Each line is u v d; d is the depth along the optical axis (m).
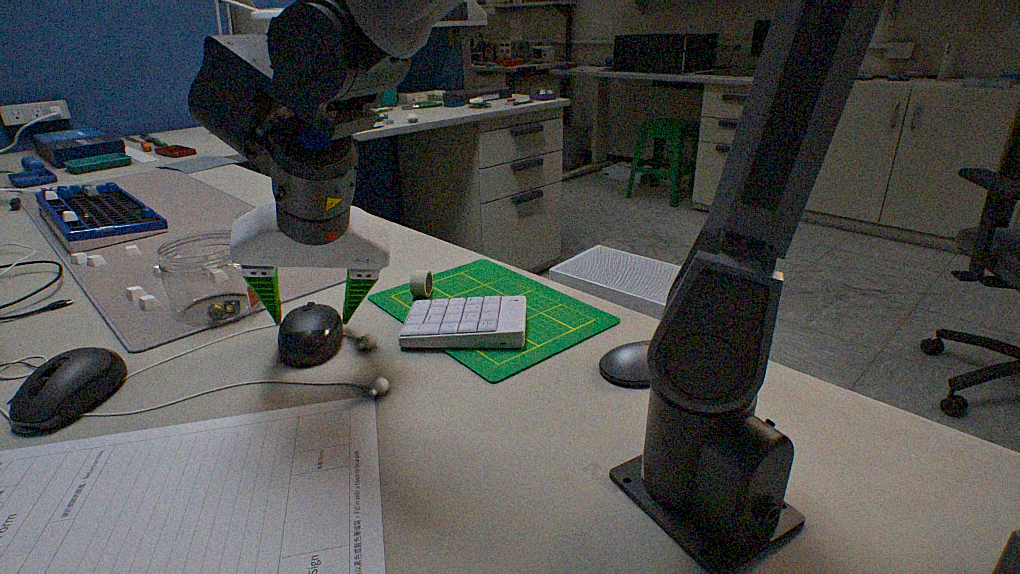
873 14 0.240
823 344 1.981
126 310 0.661
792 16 0.248
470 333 0.559
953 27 2.774
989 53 2.708
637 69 3.400
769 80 0.261
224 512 0.384
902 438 0.435
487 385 0.513
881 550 0.344
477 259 0.785
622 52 3.437
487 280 0.714
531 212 2.400
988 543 0.345
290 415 0.479
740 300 0.286
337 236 0.453
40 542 0.363
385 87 0.382
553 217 2.514
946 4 2.765
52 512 0.386
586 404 0.485
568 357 0.553
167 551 0.355
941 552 0.341
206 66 0.381
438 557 0.349
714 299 0.291
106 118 1.766
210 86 0.382
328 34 0.323
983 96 2.436
